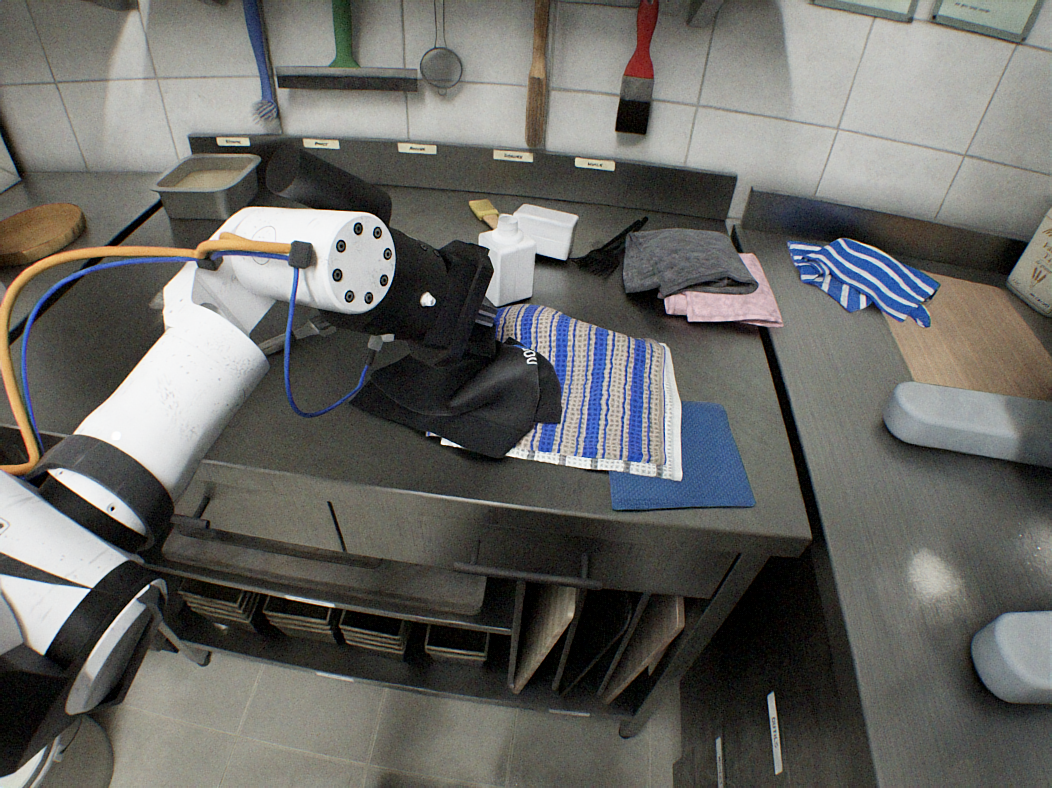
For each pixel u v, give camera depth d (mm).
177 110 1026
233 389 337
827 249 950
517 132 1008
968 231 969
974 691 453
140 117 1039
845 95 884
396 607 971
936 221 972
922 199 982
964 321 873
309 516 703
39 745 217
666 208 1058
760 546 587
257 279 381
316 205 391
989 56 796
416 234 957
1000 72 809
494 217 991
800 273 933
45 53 954
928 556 556
